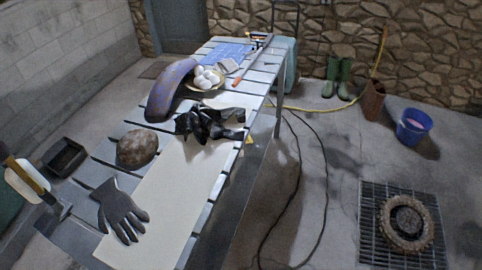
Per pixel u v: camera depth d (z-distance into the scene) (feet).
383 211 4.199
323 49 7.384
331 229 4.238
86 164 2.188
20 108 4.986
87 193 1.930
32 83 5.212
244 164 4.575
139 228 1.691
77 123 6.563
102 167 2.167
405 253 3.641
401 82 7.194
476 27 4.990
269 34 4.375
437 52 6.024
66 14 5.668
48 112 5.968
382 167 5.307
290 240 4.110
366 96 6.579
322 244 4.026
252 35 4.579
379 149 5.740
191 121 2.375
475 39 5.224
